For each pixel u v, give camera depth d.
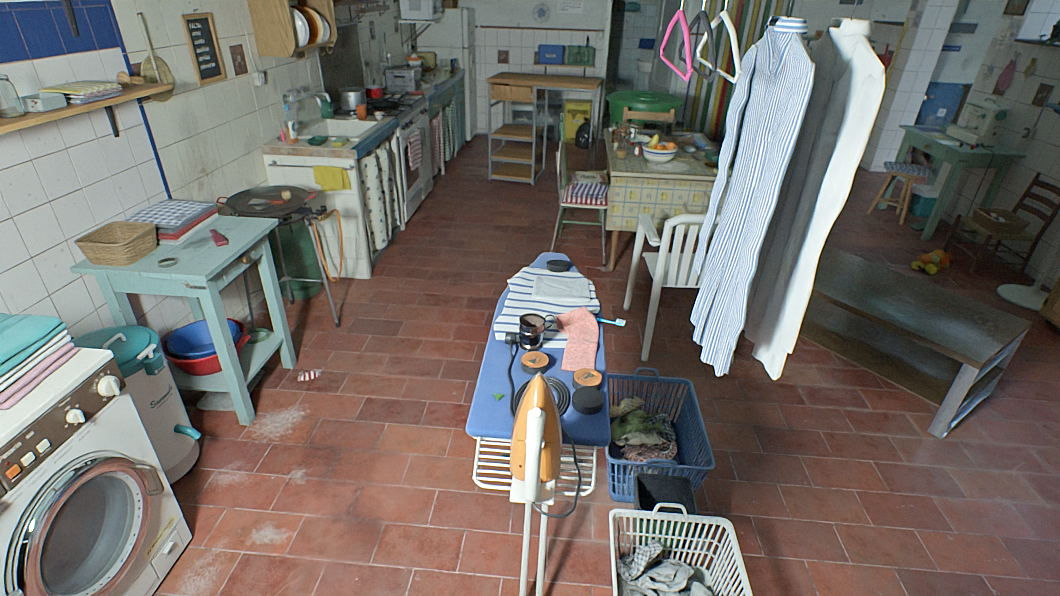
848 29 1.091
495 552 1.969
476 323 3.282
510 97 5.163
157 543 1.786
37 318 1.446
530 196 5.248
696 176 3.439
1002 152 4.124
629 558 1.847
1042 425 2.620
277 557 1.930
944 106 6.726
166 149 2.542
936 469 2.362
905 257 4.254
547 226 4.613
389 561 1.928
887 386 2.854
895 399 2.764
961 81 6.571
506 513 2.115
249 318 3.266
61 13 1.974
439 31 6.254
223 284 2.225
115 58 2.223
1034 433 2.571
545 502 1.105
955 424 2.613
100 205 2.198
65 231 2.050
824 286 2.851
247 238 2.338
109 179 2.233
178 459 2.154
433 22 5.710
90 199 2.149
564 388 1.396
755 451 2.430
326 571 1.889
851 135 1.058
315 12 3.670
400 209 4.370
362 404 2.636
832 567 1.948
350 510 2.110
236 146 3.080
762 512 2.147
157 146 2.485
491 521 2.082
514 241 4.330
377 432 2.475
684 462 2.299
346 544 1.981
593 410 1.311
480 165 6.088
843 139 1.084
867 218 4.967
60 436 1.401
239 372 2.373
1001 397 2.797
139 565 1.712
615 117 5.145
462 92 6.418
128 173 2.330
